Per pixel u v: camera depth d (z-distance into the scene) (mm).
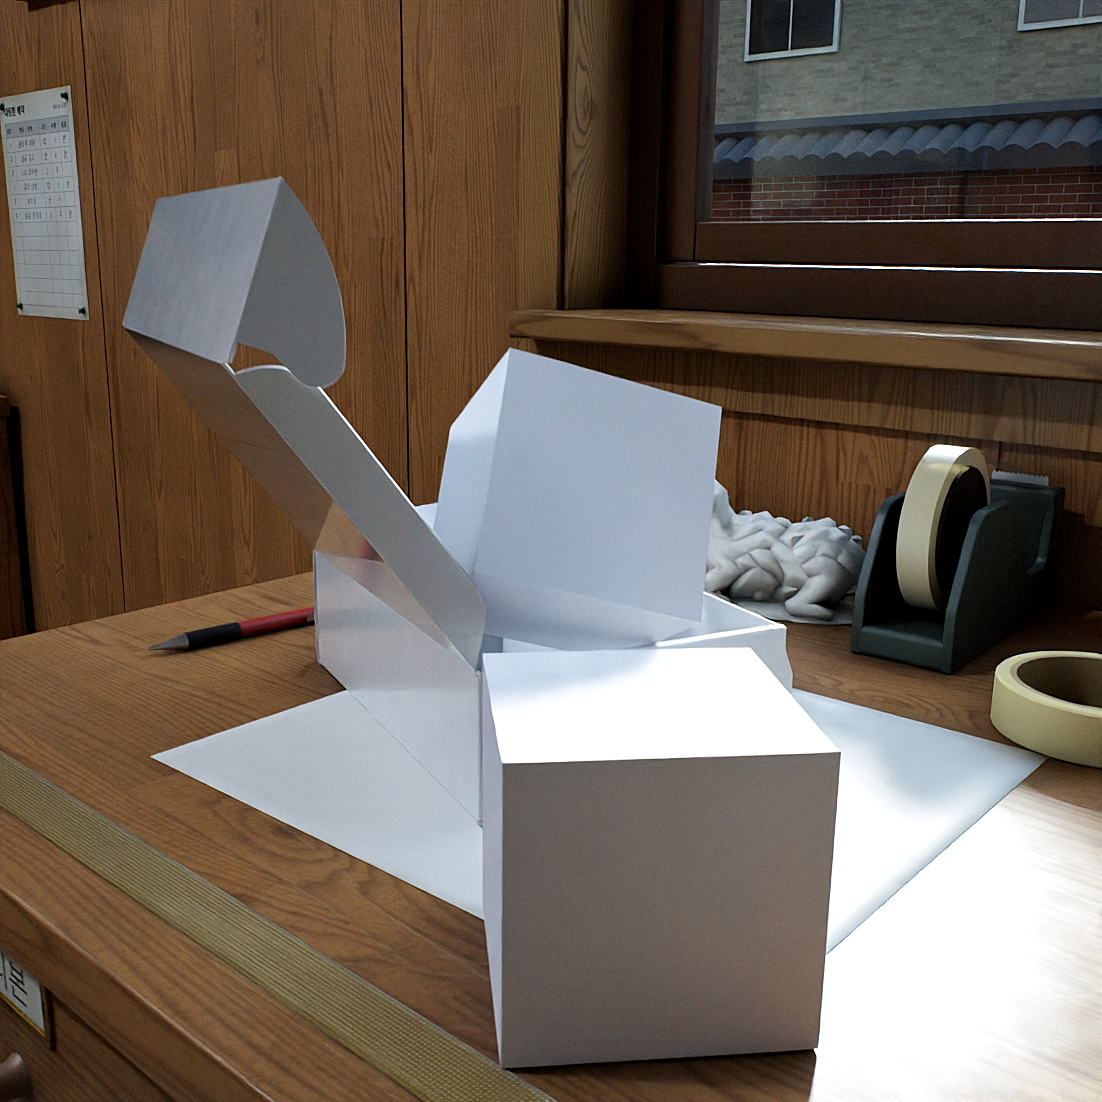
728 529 758
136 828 469
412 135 1147
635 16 1050
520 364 461
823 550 734
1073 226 845
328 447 410
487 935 390
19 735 557
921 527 652
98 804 489
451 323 1155
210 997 364
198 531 1528
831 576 734
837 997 368
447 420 1182
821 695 620
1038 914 416
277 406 401
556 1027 331
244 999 363
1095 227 835
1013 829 477
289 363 390
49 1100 472
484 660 390
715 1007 335
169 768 523
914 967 384
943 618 693
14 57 1640
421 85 1128
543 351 1072
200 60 1355
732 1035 338
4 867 438
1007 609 712
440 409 1186
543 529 447
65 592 1813
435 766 511
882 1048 345
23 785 504
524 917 322
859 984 375
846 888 431
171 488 1555
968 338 780
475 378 1145
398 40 1138
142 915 408
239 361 1404
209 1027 350
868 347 826
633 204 1085
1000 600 698
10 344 1796
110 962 381
